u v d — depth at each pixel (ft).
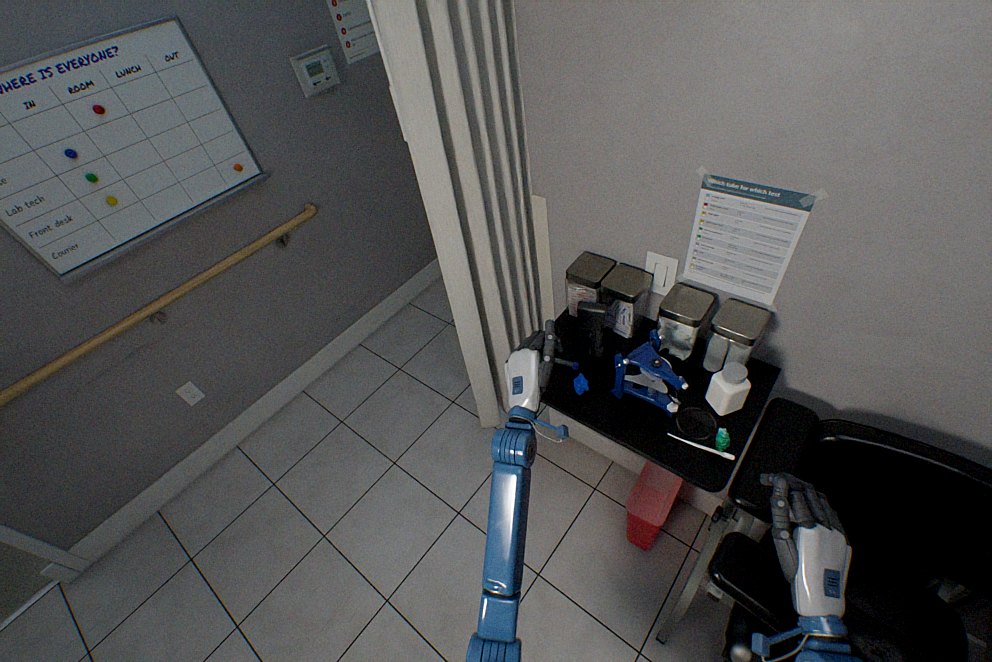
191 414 6.925
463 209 3.909
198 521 6.825
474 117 3.430
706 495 5.624
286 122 6.387
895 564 4.212
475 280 4.509
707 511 5.855
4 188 4.502
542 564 5.758
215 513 6.880
